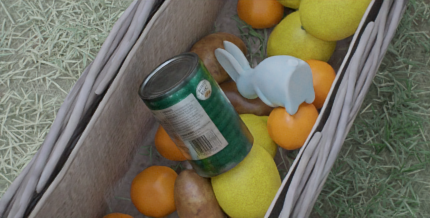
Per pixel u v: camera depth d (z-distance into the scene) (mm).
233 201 888
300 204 736
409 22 1089
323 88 974
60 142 746
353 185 1028
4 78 1071
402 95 1038
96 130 793
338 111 771
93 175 860
